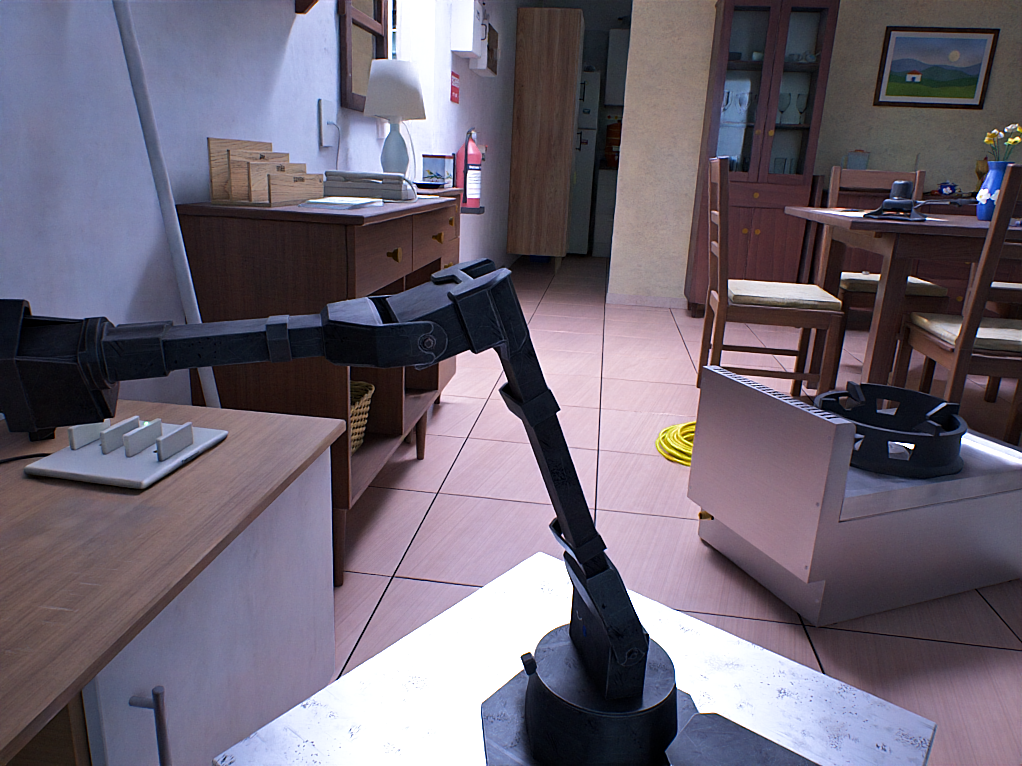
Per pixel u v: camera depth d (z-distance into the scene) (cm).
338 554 152.2
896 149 448.3
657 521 190.7
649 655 64.8
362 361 46.2
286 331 45.8
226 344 46.0
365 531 178.5
